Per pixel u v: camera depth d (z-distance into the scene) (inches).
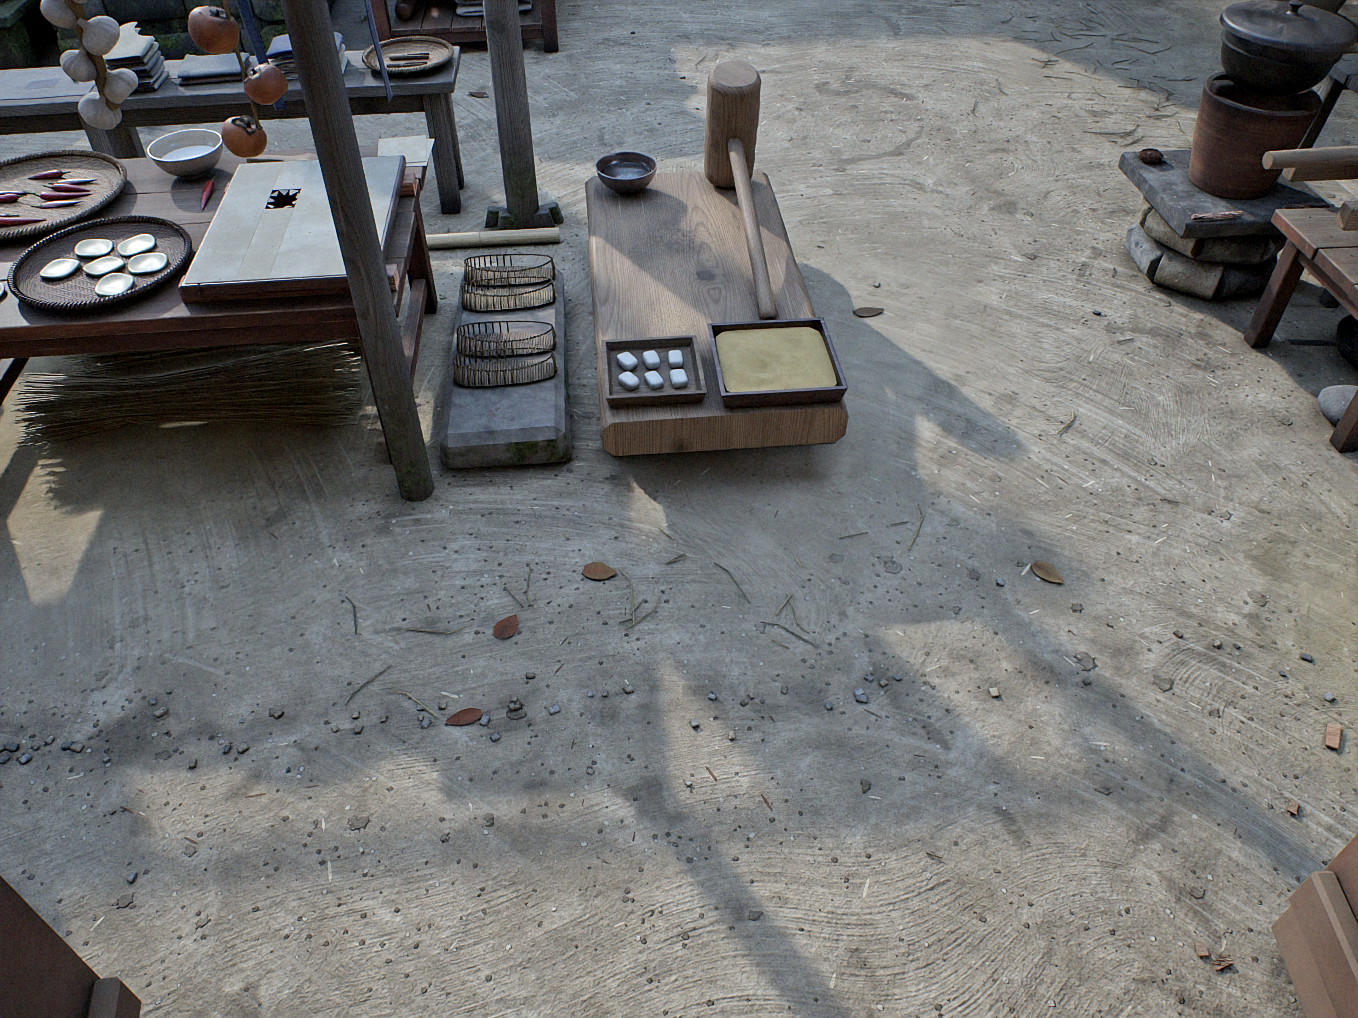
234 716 69.29
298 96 107.09
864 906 59.53
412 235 83.71
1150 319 102.69
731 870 61.20
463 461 85.76
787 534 81.33
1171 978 56.30
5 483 86.32
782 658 72.55
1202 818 63.28
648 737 67.94
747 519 82.57
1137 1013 54.99
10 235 81.23
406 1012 55.40
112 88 57.58
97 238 82.32
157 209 86.35
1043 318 102.88
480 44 157.95
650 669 71.94
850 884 60.50
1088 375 96.04
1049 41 157.74
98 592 77.40
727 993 56.05
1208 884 60.19
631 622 75.00
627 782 65.53
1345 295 86.32
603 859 61.77
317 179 84.73
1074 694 70.11
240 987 56.35
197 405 88.22
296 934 58.51
